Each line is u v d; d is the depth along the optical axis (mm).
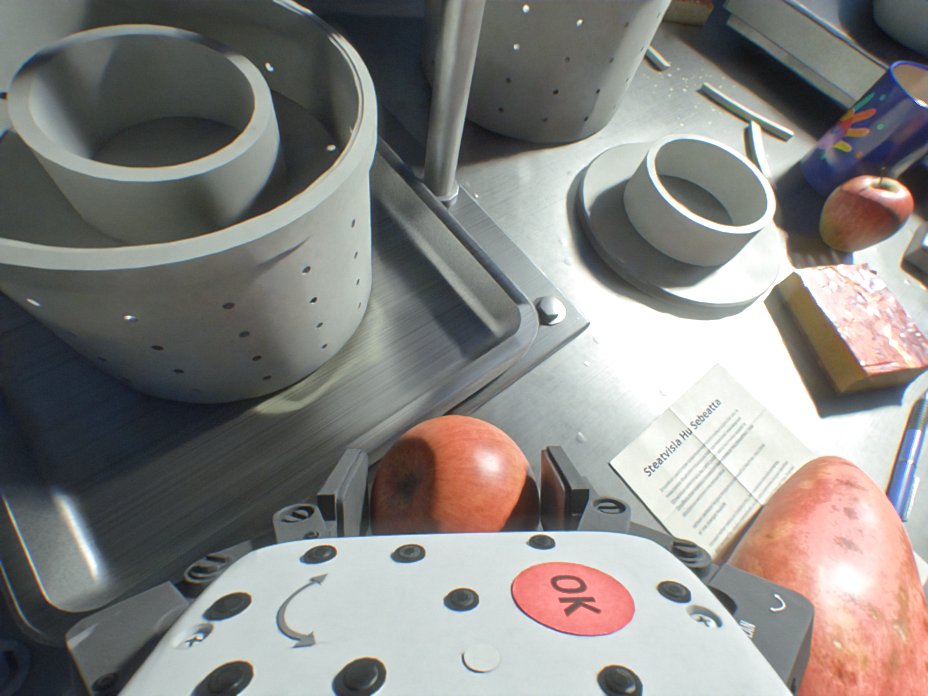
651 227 359
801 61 525
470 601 75
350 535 143
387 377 270
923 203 493
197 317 173
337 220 187
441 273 312
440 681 60
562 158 416
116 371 211
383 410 260
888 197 375
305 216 159
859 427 335
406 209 321
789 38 523
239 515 218
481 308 301
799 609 100
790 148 495
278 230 154
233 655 66
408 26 469
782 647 89
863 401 347
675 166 405
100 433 228
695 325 352
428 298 301
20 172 190
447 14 233
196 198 172
